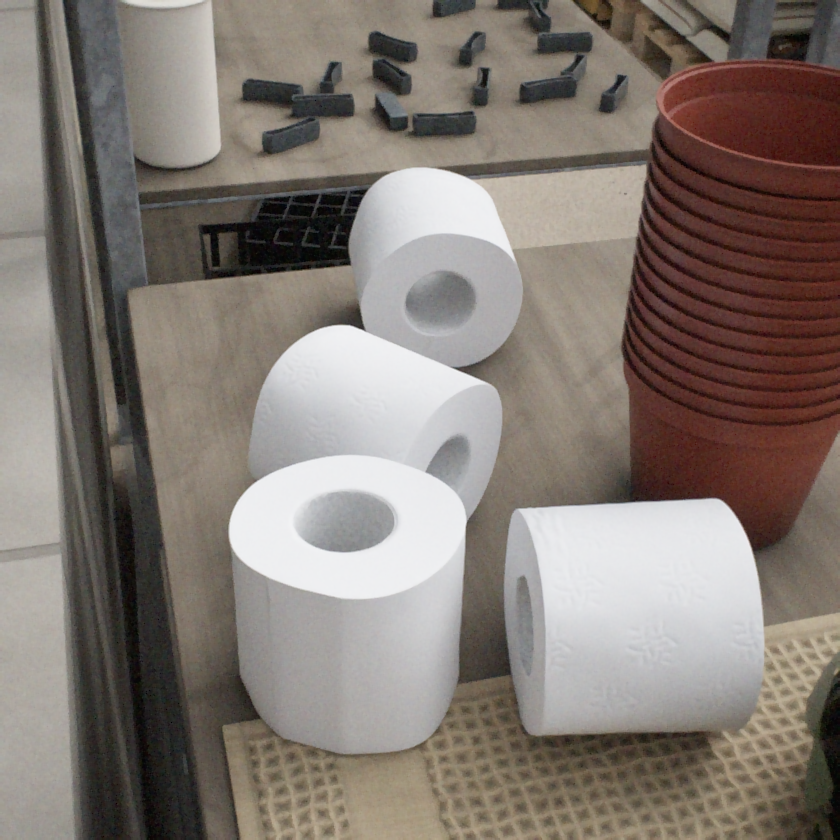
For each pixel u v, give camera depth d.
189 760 0.889
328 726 0.572
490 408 0.686
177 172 1.075
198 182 1.061
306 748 0.583
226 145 1.122
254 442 0.680
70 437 1.043
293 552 0.551
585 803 0.563
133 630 2.344
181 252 1.991
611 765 0.580
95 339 2.701
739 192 0.566
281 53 1.308
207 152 1.082
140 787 1.751
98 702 0.947
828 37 0.949
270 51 1.312
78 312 1.718
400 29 1.376
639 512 0.576
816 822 0.558
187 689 0.614
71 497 0.940
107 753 0.982
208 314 0.892
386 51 1.308
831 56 0.959
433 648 0.563
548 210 3.770
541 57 1.319
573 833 0.550
